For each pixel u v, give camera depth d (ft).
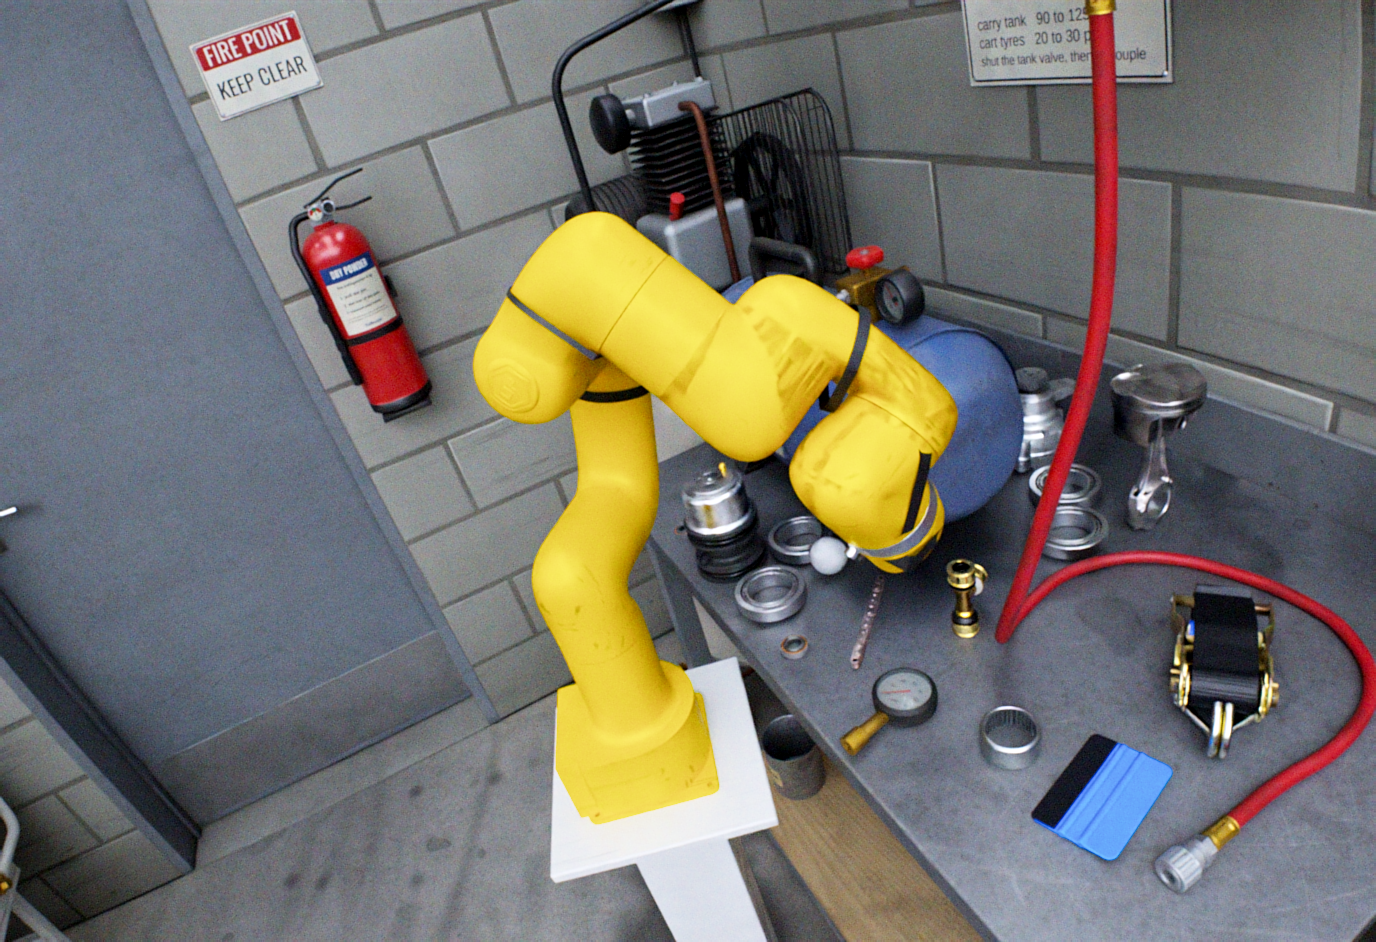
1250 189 2.333
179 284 4.977
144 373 5.077
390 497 5.680
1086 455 3.113
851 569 2.891
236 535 5.749
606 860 2.291
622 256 1.547
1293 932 1.462
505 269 5.417
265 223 4.678
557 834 2.414
